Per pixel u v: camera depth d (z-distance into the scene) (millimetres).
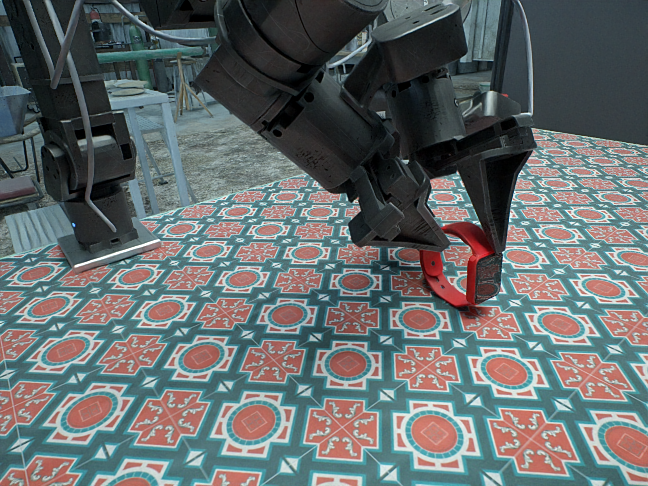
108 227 470
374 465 246
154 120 5146
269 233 523
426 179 250
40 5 362
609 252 451
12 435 274
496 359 317
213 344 344
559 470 239
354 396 291
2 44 6119
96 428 276
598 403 279
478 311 370
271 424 274
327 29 198
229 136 4267
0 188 2617
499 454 249
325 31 199
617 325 346
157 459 254
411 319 363
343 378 306
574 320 354
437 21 231
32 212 1974
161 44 7381
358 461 248
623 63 781
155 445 263
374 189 264
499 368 309
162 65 6884
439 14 235
